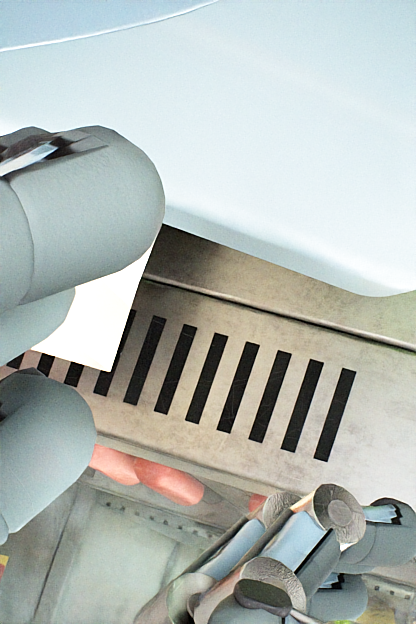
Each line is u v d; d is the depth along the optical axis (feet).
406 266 0.923
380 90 0.931
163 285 2.093
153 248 2.112
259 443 1.984
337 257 0.909
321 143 0.911
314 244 0.903
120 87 0.868
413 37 0.945
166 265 2.099
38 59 0.852
